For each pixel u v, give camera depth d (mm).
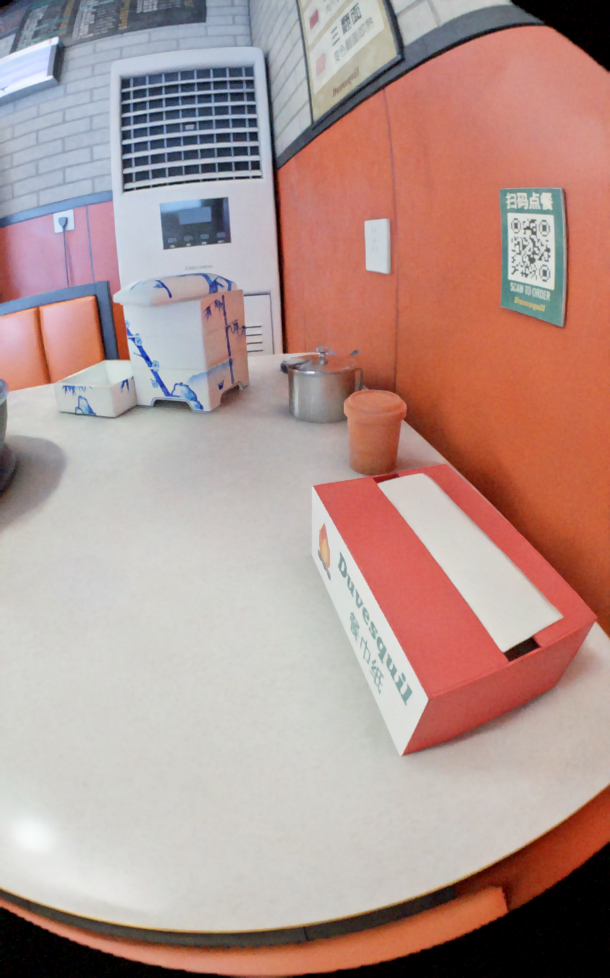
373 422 418
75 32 973
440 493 295
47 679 238
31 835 131
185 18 1051
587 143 177
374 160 558
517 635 177
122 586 323
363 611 234
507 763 163
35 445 580
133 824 153
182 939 349
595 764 135
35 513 421
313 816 159
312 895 114
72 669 248
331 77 594
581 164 197
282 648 265
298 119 878
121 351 1732
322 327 1025
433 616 198
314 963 135
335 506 293
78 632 279
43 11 794
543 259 284
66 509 426
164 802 168
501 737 180
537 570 214
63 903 89
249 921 99
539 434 344
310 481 451
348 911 100
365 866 127
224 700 231
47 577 332
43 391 826
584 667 204
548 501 338
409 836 139
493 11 142
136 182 1183
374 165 564
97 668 251
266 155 1174
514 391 374
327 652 259
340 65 537
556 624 176
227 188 1212
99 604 305
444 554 240
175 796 172
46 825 141
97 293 1249
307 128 818
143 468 498
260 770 187
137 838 145
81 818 151
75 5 843
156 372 643
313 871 128
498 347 388
